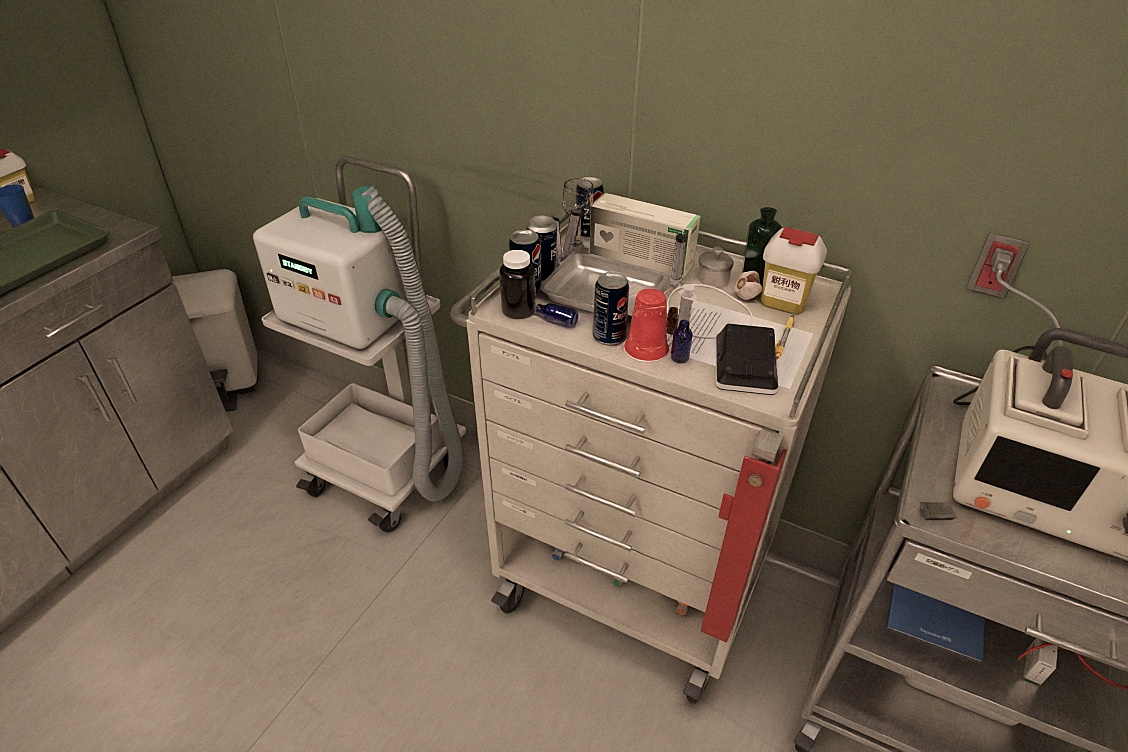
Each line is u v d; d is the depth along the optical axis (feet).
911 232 4.451
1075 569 3.498
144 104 7.349
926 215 4.350
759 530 3.962
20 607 6.111
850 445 5.627
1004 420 3.455
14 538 5.655
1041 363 3.672
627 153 5.079
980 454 3.547
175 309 6.424
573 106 5.062
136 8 6.568
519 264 4.148
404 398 7.205
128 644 5.986
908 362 4.978
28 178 6.564
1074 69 3.557
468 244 6.322
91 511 6.251
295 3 5.671
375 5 5.334
